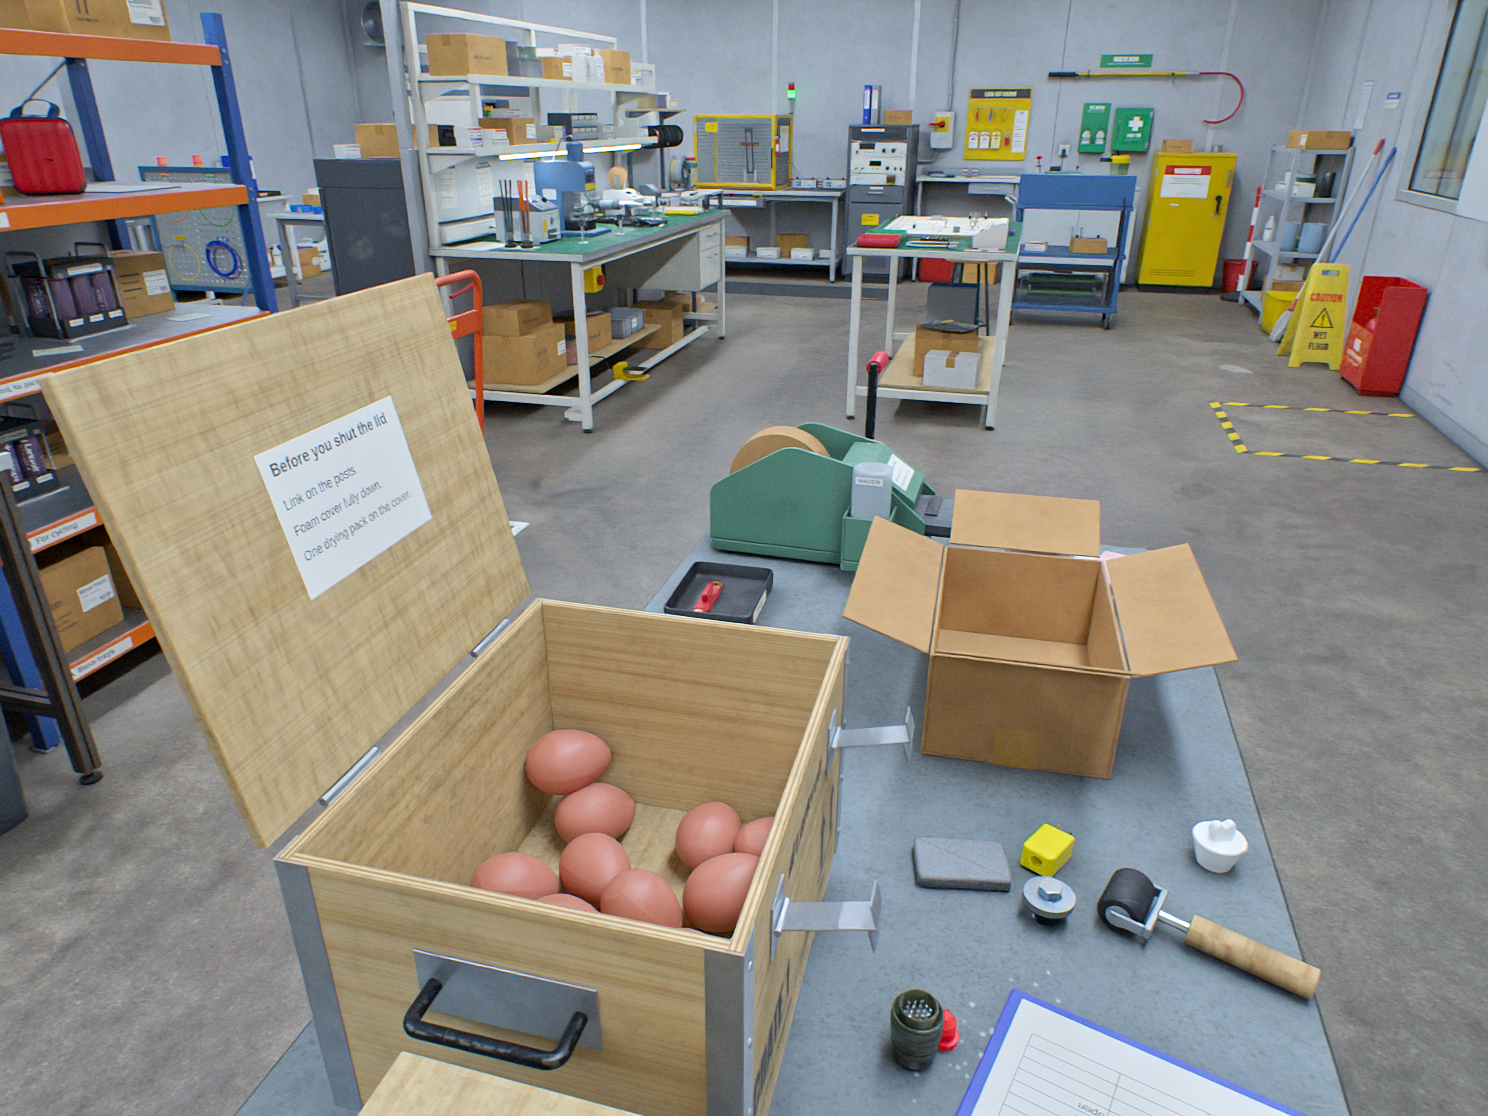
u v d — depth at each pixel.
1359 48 6.978
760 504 1.588
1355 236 6.595
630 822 0.919
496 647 0.832
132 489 0.530
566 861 0.831
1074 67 8.600
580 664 0.924
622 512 3.923
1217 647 1.030
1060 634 1.360
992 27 8.647
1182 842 0.997
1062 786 1.079
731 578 1.545
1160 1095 0.736
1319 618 3.106
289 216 7.131
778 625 1.418
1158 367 6.168
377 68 10.302
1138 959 0.859
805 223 9.751
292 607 0.632
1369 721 2.580
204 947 1.878
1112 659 1.132
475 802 0.823
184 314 2.952
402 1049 0.643
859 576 1.180
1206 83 8.385
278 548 0.625
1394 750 2.463
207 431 0.581
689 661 0.891
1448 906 1.979
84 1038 1.694
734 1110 0.581
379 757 0.690
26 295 2.584
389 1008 0.629
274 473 0.627
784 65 9.227
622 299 7.064
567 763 0.886
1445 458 4.547
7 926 1.926
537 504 4.003
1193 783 1.085
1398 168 5.956
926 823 1.023
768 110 9.423
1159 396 5.537
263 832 0.595
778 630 0.859
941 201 9.330
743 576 1.541
